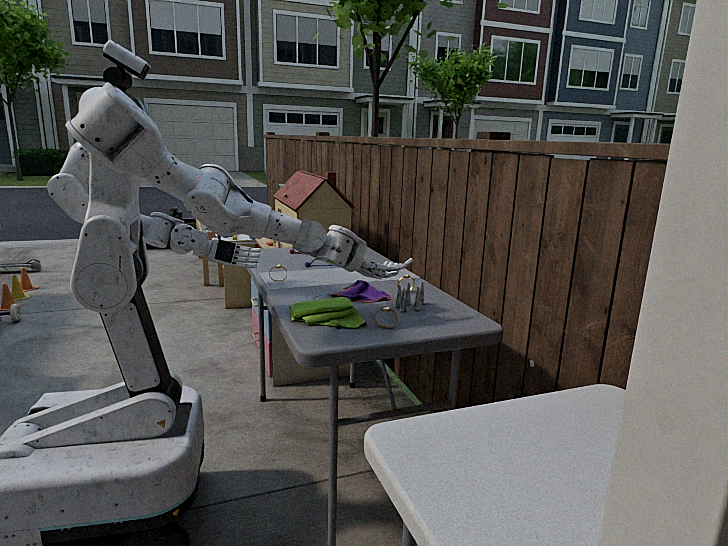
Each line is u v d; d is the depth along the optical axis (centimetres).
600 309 133.1
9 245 552.1
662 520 49.9
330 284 181.1
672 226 46.8
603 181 129.4
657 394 49.5
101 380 260.7
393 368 271.2
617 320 128.0
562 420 96.7
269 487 185.3
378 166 272.1
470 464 82.7
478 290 187.6
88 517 133.8
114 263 132.6
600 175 130.2
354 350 127.4
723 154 42.1
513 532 68.5
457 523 69.8
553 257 148.6
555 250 147.6
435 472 80.4
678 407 47.4
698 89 43.7
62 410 156.6
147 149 113.6
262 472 193.5
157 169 116.7
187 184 120.1
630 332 124.5
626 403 53.1
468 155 188.1
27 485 128.6
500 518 71.0
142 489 135.2
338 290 174.6
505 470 81.4
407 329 140.7
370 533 165.2
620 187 124.6
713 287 43.6
